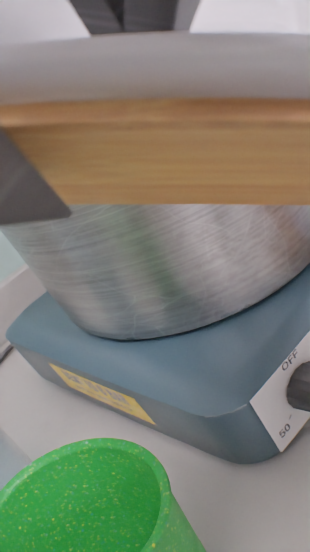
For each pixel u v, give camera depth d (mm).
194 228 277
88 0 87
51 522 226
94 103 85
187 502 291
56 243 293
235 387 262
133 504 237
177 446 335
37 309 436
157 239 278
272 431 269
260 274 299
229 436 266
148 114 82
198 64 77
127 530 245
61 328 390
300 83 79
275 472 284
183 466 318
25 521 217
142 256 284
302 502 259
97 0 86
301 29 125
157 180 103
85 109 84
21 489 220
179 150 91
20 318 435
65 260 300
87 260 293
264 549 244
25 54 78
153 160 95
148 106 83
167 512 174
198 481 302
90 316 332
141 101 85
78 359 349
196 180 102
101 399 366
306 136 83
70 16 119
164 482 187
